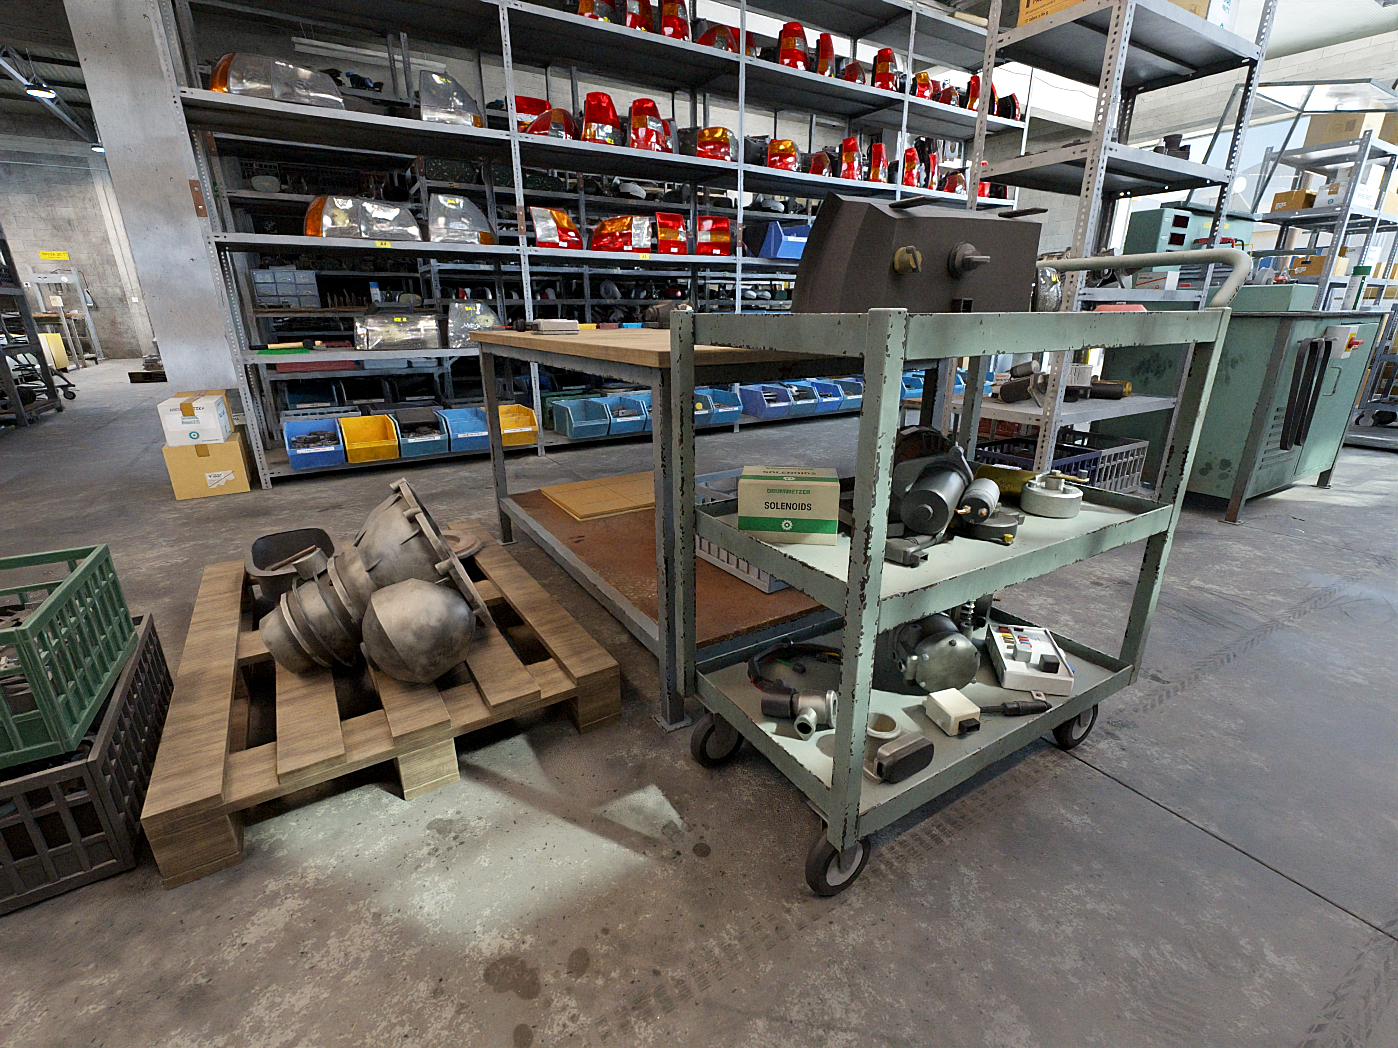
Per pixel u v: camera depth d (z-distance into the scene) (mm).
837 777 838
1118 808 1144
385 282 8479
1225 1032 789
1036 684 1181
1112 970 864
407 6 3261
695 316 996
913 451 1197
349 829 1107
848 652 775
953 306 849
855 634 759
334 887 995
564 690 1297
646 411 4159
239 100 2797
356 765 1101
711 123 9537
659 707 1443
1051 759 1270
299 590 1278
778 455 3961
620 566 1756
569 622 1534
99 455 4061
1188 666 1598
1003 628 1330
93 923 938
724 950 894
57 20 5940
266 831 1103
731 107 9525
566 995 836
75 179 11891
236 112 3008
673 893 982
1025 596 1993
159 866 975
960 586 836
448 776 1204
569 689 1301
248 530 2639
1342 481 3298
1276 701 1454
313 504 2994
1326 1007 817
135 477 3508
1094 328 834
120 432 4852
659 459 1187
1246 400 2550
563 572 2196
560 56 3946
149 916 949
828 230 824
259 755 1110
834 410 5166
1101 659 1272
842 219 801
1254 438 2545
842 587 810
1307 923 928
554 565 2257
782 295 6522
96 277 12399
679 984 849
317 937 915
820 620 1540
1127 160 1952
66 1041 786
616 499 2299
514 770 1247
